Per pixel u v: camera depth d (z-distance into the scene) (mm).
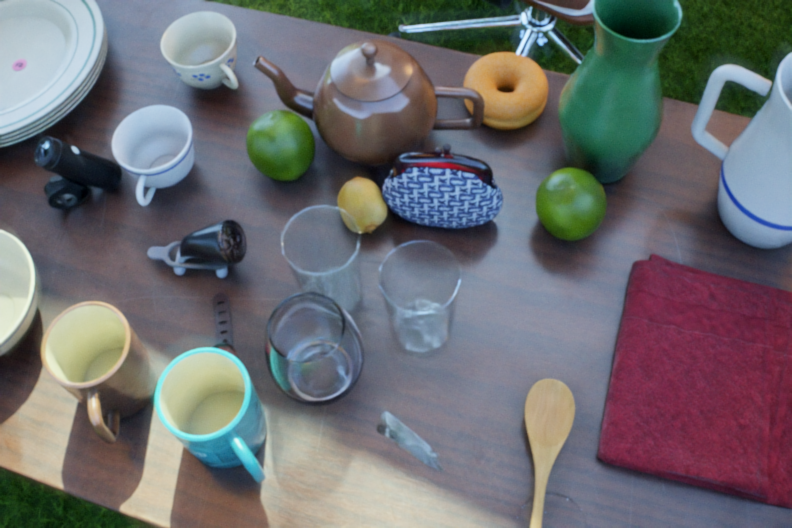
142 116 909
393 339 832
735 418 761
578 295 845
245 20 1044
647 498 747
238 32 1035
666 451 748
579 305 840
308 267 874
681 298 821
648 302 816
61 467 784
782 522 729
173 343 840
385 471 771
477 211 848
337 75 849
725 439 752
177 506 763
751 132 777
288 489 766
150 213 914
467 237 882
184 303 861
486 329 833
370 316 845
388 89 837
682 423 762
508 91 971
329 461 777
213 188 926
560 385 792
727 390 774
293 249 885
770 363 784
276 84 890
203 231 830
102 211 919
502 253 872
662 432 758
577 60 1772
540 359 815
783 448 753
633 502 746
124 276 879
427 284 859
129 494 769
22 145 969
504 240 879
